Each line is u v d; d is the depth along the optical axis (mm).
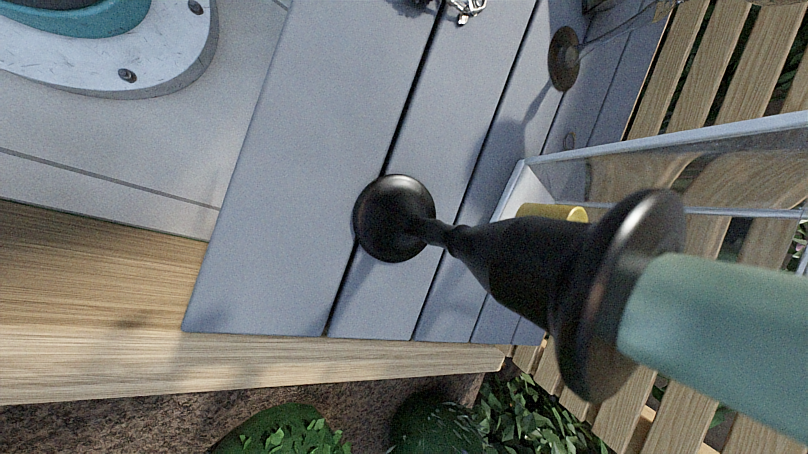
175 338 262
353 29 159
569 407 406
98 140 441
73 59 383
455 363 526
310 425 332
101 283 293
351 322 206
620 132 383
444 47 195
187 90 486
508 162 264
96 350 232
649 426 332
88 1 344
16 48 355
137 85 423
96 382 237
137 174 475
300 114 154
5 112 386
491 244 72
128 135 458
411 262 225
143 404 293
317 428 341
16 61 358
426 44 207
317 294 185
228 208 145
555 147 302
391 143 207
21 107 393
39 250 311
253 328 167
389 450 433
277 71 143
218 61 500
